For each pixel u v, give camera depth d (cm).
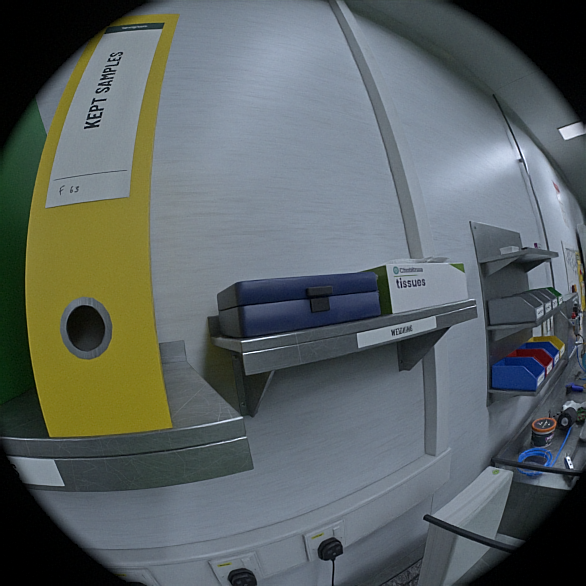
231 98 48.4
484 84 115.8
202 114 45.5
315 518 44.4
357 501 48.2
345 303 36.8
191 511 37.9
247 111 49.7
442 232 71.4
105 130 12.6
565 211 190.1
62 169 11.4
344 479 51.4
